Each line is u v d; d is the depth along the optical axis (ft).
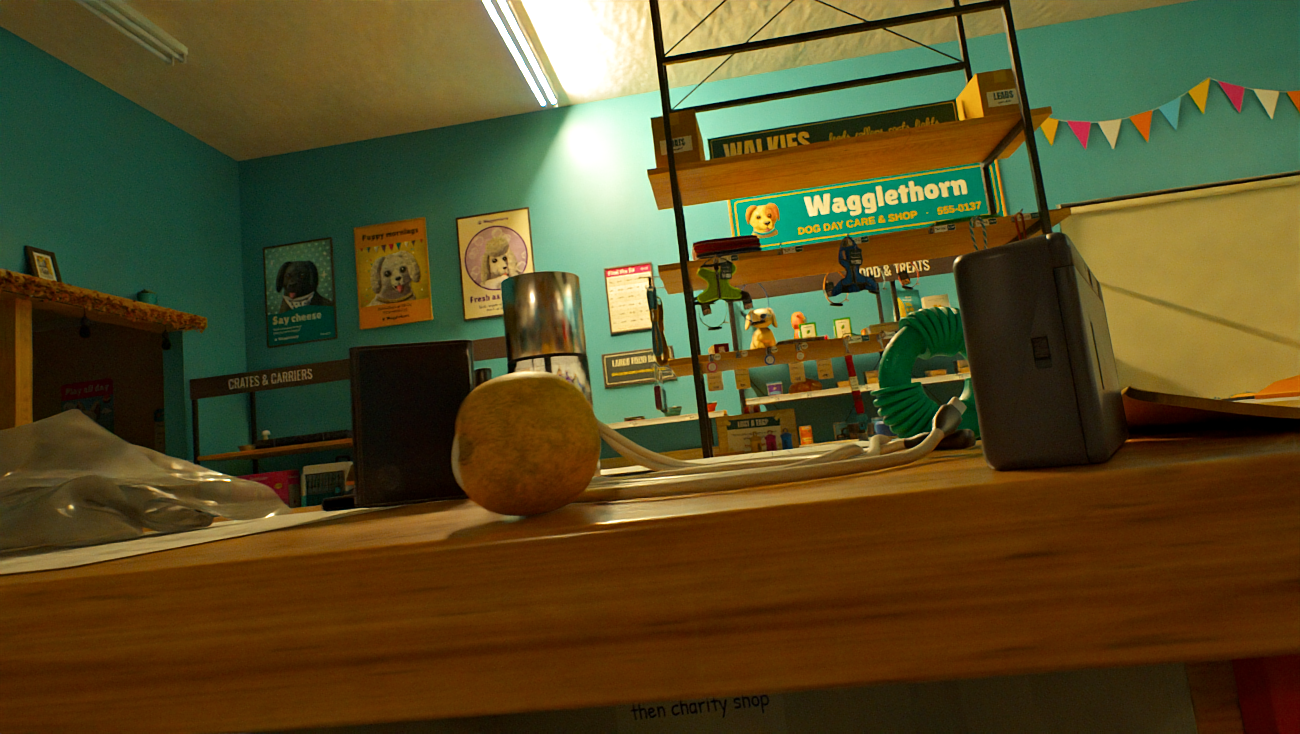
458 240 16.505
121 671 0.648
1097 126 15.085
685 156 9.338
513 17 12.867
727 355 8.827
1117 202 14.927
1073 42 15.335
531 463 0.734
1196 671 0.709
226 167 17.029
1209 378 14.440
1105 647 0.552
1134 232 14.954
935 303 13.909
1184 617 0.548
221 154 16.907
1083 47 15.298
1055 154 15.127
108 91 13.841
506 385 0.756
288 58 13.578
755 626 0.585
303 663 0.628
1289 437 0.693
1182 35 15.075
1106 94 15.134
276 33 12.803
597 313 15.963
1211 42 14.988
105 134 13.645
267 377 14.567
